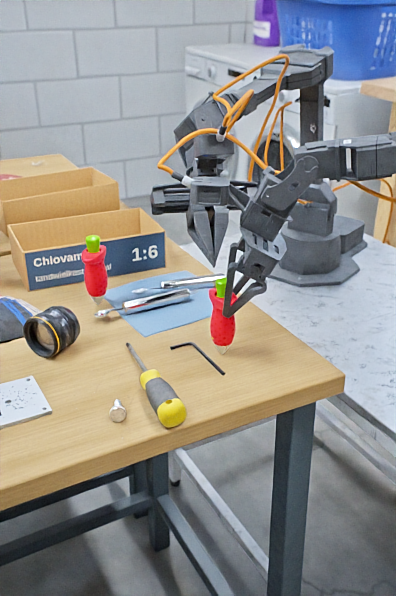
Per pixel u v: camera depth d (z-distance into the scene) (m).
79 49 3.523
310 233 1.411
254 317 1.034
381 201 2.480
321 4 2.497
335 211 1.383
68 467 0.739
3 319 0.991
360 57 2.485
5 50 3.365
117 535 1.705
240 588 1.570
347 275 1.403
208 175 0.939
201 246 0.950
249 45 3.421
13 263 1.204
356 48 2.466
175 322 1.017
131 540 1.691
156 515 1.605
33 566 1.626
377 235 2.537
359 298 1.331
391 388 1.059
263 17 3.325
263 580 1.590
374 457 1.766
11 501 0.722
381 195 0.836
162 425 0.799
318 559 1.644
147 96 3.795
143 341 0.969
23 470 0.732
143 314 1.040
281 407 0.864
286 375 0.893
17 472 0.729
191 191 0.825
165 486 1.580
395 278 1.412
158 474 1.553
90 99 3.651
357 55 2.480
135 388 0.866
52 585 1.579
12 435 0.784
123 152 3.859
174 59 3.783
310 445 0.971
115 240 1.131
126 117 3.787
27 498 0.730
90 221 1.235
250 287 0.845
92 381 0.879
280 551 1.053
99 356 0.933
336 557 1.650
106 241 1.125
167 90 3.836
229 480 1.876
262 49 3.295
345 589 1.572
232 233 3.356
